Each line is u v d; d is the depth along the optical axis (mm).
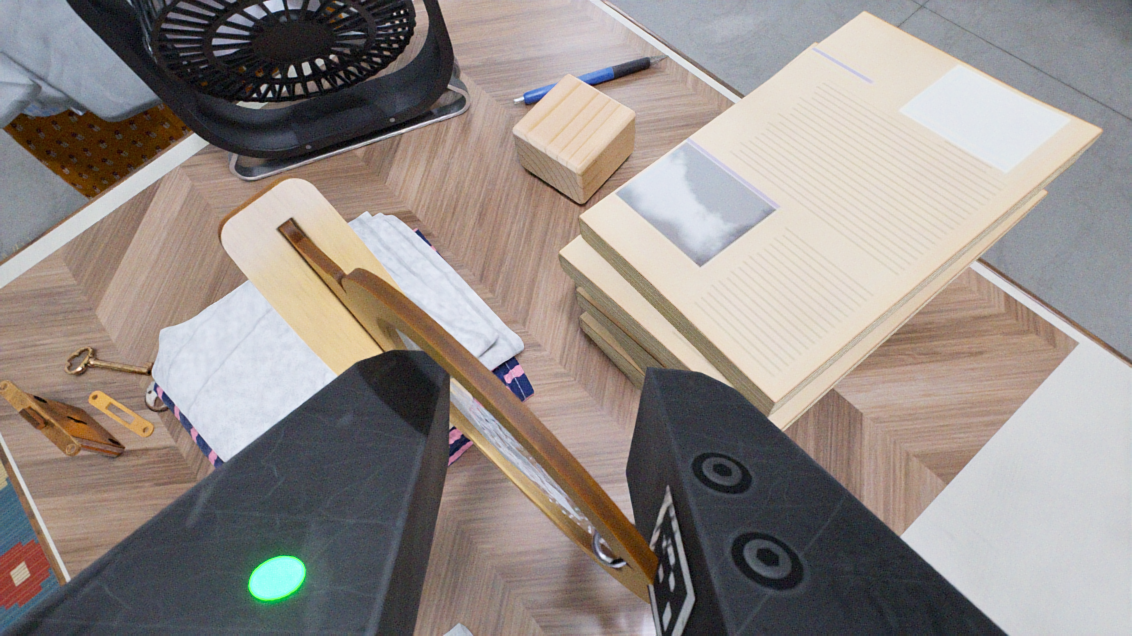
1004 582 348
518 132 445
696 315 274
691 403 96
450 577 380
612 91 510
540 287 449
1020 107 297
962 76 312
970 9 1428
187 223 506
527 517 388
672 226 298
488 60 538
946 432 380
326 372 386
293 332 400
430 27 478
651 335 297
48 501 428
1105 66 1330
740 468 83
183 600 57
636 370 376
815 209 290
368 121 496
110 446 424
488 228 473
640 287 299
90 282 495
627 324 315
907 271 268
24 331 484
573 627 362
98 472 432
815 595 65
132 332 472
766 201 296
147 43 376
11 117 607
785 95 325
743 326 268
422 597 377
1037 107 295
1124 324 1121
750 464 84
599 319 363
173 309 476
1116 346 1108
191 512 67
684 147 320
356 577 61
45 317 487
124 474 429
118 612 56
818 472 84
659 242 294
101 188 866
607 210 309
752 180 303
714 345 266
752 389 262
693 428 90
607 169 459
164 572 60
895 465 376
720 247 288
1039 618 339
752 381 257
